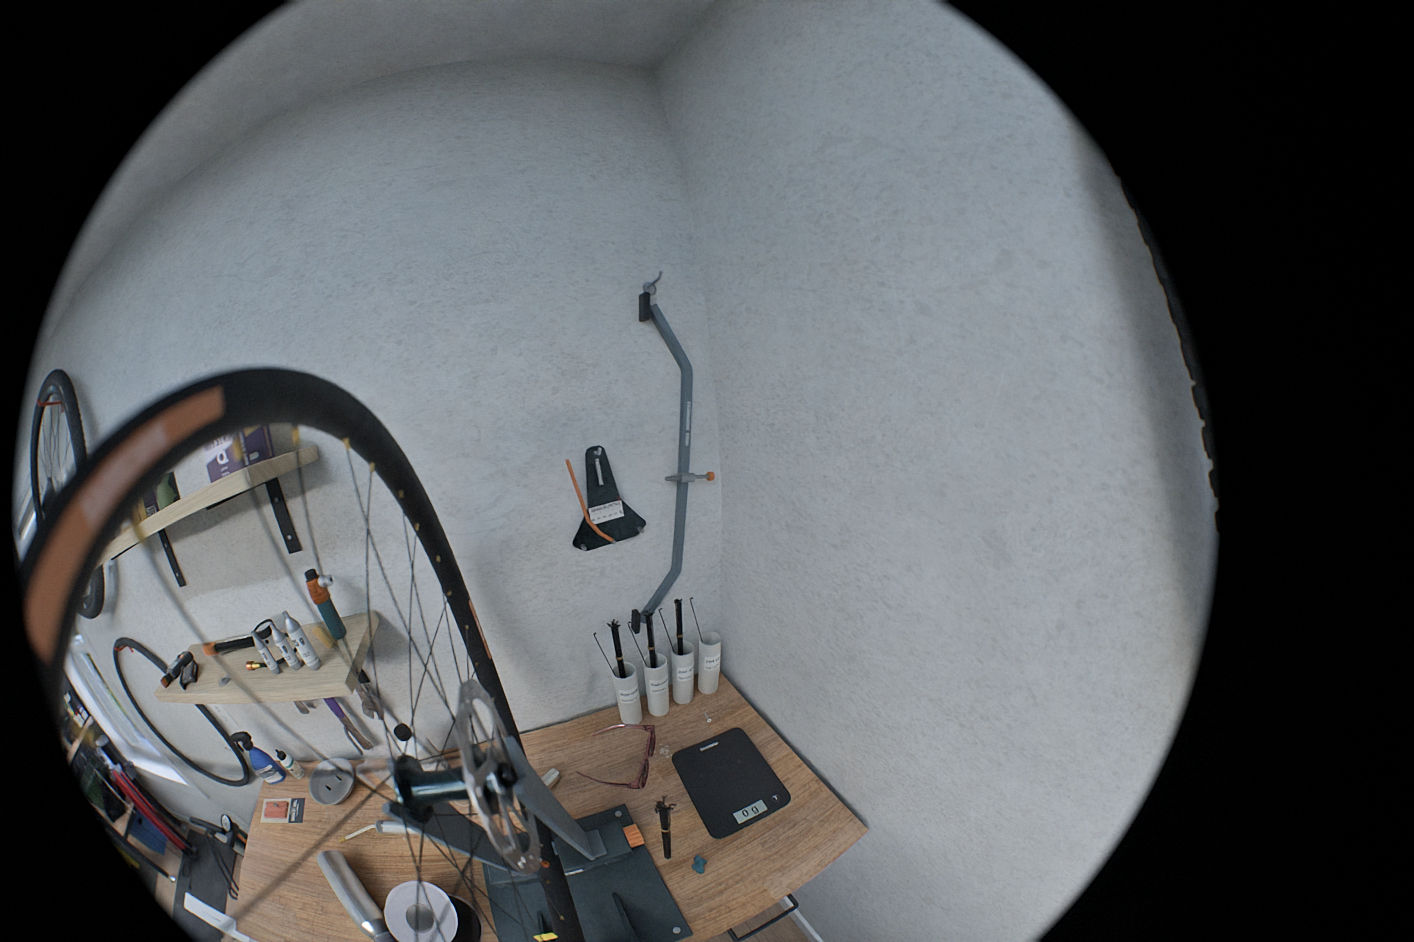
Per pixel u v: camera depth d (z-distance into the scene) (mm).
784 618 578
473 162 355
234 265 238
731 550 712
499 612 611
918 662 306
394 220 351
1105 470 73
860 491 379
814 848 332
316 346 372
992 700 190
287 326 337
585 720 722
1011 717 157
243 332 298
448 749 635
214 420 61
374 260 364
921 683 299
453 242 403
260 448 316
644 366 574
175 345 216
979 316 166
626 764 597
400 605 539
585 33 213
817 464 443
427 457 494
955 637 254
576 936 190
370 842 358
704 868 355
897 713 333
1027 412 149
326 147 224
